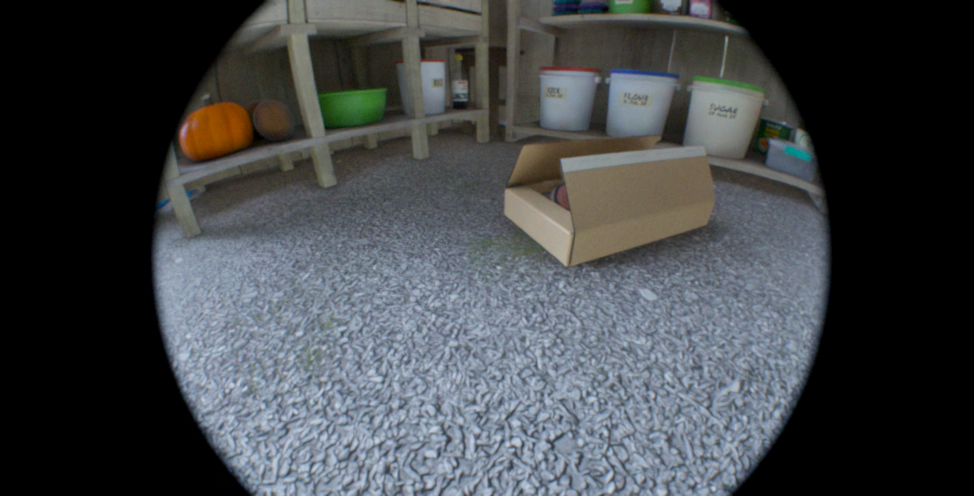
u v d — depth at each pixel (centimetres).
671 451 27.3
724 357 37.0
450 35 125.4
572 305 46.7
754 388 32.5
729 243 63.8
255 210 80.6
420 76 109.3
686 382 34.2
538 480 25.8
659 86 107.8
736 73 115.4
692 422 29.8
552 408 32.2
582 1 140.9
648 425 30.0
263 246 62.7
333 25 82.4
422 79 119.4
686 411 31.0
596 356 38.2
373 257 58.8
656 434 29.0
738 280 51.8
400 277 53.1
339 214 76.7
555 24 140.8
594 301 47.5
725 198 88.8
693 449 27.2
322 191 92.4
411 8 95.4
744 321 42.6
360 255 59.4
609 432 29.6
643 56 137.0
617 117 121.6
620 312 45.3
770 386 32.3
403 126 111.0
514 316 44.7
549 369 36.6
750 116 93.2
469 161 121.0
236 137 71.7
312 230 69.0
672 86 109.8
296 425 29.5
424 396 33.5
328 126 100.1
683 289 49.8
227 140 69.6
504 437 29.5
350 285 51.0
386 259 58.2
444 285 51.1
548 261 57.5
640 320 43.7
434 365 37.2
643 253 60.0
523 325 43.1
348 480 25.3
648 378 35.1
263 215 77.3
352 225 71.1
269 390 32.9
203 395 30.9
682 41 123.4
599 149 72.6
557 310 45.8
